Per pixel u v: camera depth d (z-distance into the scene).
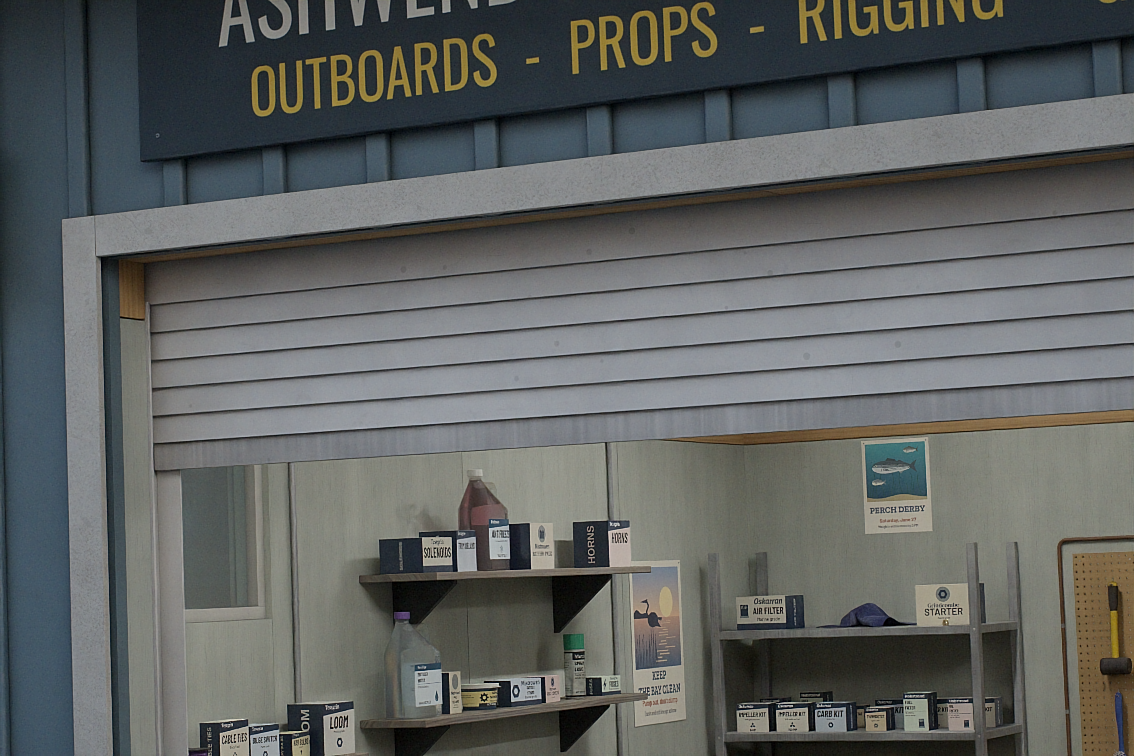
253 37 4.463
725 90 4.083
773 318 4.201
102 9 4.660
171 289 4.704
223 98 4.485
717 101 4.087
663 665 9.458
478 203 4.254
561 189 4.186
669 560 9.556
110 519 4.600
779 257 4.181
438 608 8.148
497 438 4.450
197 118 4.507
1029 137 3.839
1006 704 9.666
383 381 4.536
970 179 4.033
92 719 4.555
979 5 3.877
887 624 9.600
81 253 4.613
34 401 4.688
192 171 4.555
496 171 4.242
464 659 8.263
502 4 4.245
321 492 7.628
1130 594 9.456
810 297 4.164
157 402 4.751
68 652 4.628
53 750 4.633
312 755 7.284
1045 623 9.614
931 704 9.430
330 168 4.427
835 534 10.002
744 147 4.045
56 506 4.655
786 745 10.053
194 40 4.518
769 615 9.724
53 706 4.637
